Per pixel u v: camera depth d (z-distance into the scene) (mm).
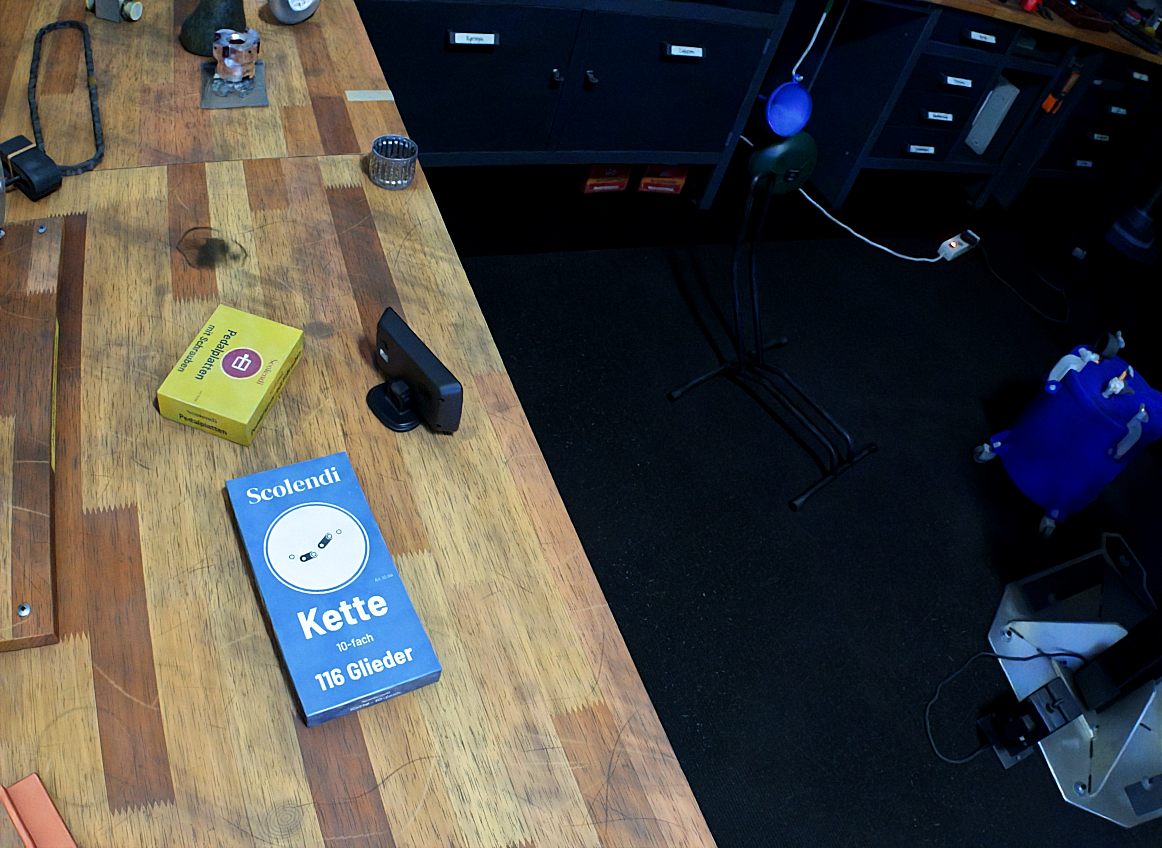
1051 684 1453
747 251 2509
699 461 1888
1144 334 2918
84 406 616
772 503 1858
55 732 450
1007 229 3156
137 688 487
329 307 759
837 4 2645
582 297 2167
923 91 2553
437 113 1976
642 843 507
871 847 1355
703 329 2205
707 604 1636
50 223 714
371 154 886
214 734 483
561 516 671
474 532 640
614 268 2283
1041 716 1409
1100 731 1583
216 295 733
